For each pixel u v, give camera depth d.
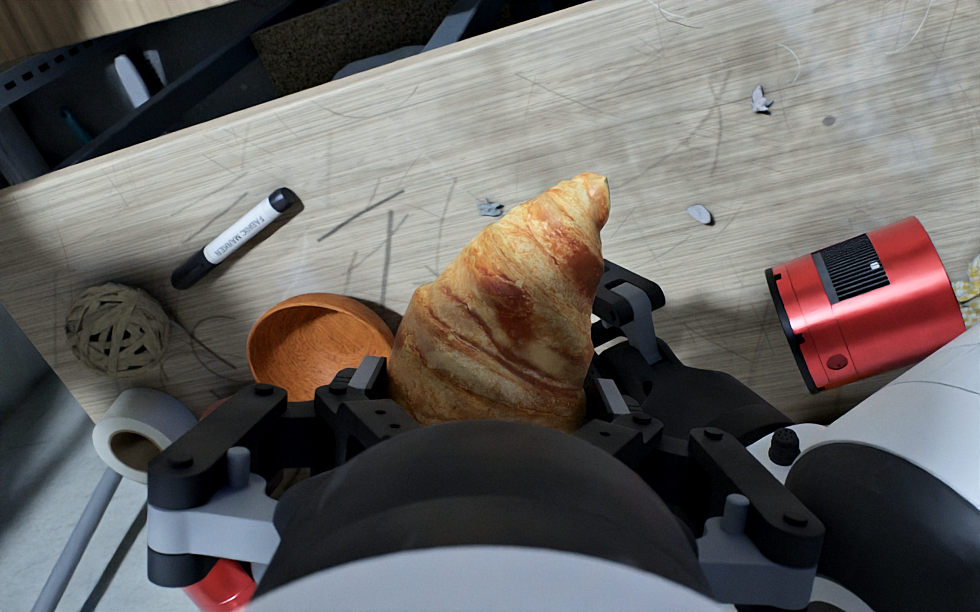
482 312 0.228
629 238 0.553
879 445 0.170
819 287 0.481
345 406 0.183
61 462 1.204
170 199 0.582
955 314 0.452
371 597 0.066
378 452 0.121
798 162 0.506
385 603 0.064
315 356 0.634
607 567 0.072
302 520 0.114
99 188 0.585
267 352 0.609
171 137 0.566
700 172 0.518
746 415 0.312
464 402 0.222
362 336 0.623
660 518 0.113
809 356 0.482
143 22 0.624
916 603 0.154
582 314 0.236
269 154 0.551
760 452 0.286
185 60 1.433
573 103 0.503
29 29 0.639
